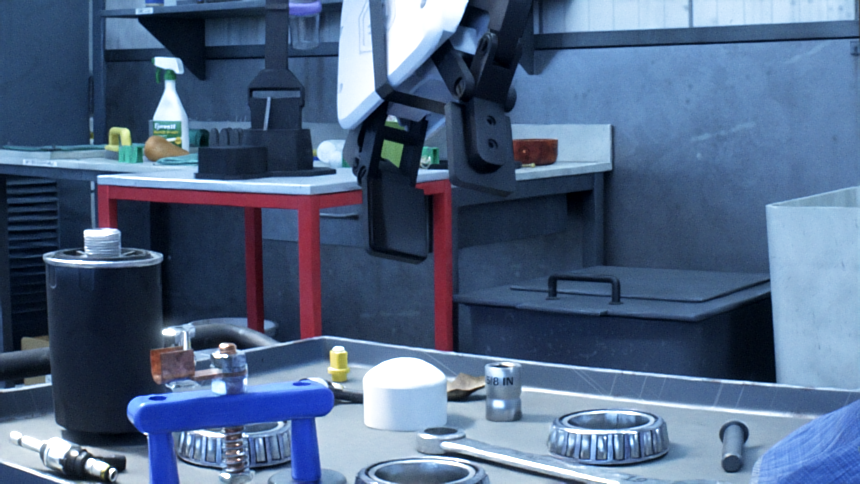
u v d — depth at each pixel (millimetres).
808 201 2670
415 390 934
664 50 3324
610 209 3393
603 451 825
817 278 2440
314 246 2322
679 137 3289
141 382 883
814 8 3096
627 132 3375
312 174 2557
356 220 3024
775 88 3146
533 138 3399
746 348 2660
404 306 3758
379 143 715
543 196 3258
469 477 737
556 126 3475
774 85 3148
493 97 654
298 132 2600
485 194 3011
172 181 2463
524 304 2654
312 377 1118
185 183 2448
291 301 4005
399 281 3772
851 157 3025
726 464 797
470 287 3631
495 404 957
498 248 3584
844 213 2409
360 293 3852
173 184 2461
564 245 3466
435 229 2705
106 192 2538
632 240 3352
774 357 2767
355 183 2436
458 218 3005
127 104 4462
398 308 3770
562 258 3468
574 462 839
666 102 3315
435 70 690
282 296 4027
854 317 2395
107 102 4523
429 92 700
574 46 3473
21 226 4304
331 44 3946
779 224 2486
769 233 2506
